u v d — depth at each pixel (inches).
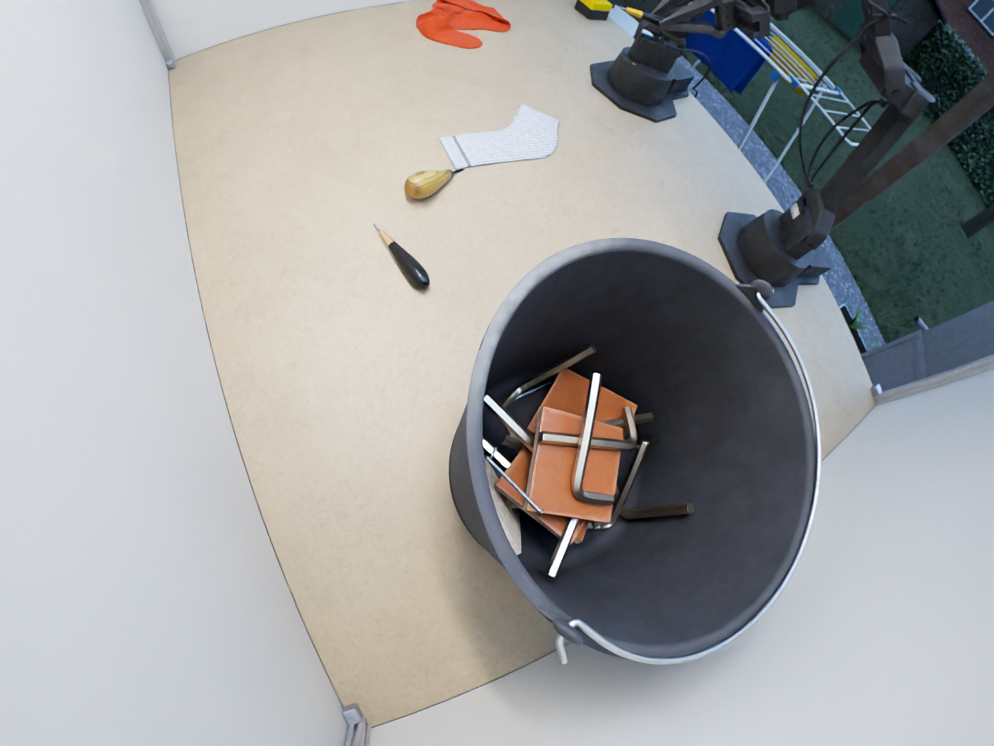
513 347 15.37
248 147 23.14
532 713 13.42
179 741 6.13
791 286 23.28
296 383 19.94
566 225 22.94
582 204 23.43
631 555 16.21
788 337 9.94
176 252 18.50
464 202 22.81
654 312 13.52
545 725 12.30
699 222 24.07
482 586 18.40
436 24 26.19
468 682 17.36
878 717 4.58
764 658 9.46
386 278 21.41
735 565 10.70
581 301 13.59
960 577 5.50
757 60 38.84
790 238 19.86
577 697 13.19
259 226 21.78
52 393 6.83
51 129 7.88
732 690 9.07
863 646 6.82
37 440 5.99
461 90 25.29
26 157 6.68
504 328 9.86
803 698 6.90
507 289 21.68
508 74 26.17
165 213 18.08
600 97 26.39
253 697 9.97
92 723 4.41
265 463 19.04
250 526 16.48
